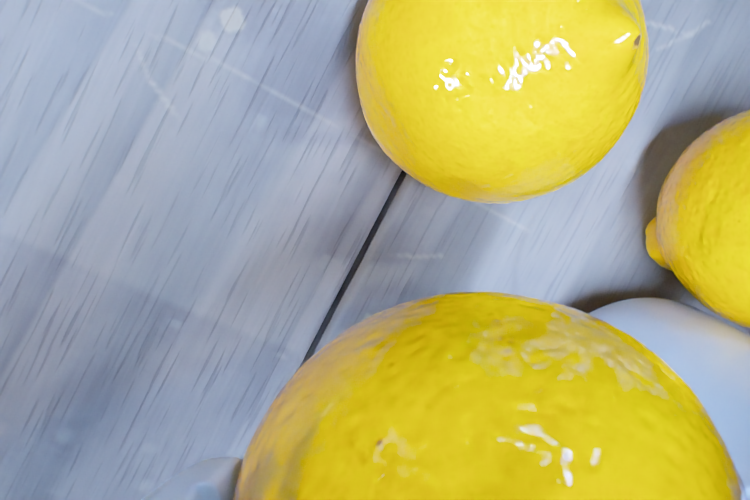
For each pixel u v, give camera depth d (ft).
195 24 0.603
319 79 0.642
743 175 0.609
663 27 0.731
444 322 0.272
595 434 0.231
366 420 0.243
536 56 0.450
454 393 0.239
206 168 0.631
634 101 0.501
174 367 0.663
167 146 0.618
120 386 0.652
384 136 0.546
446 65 0.463
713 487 0.242
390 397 0.246
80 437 0.652
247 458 0.285
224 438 0.692
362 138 0.666
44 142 0.589
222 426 0.689
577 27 0.447
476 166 0.493
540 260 0.750
